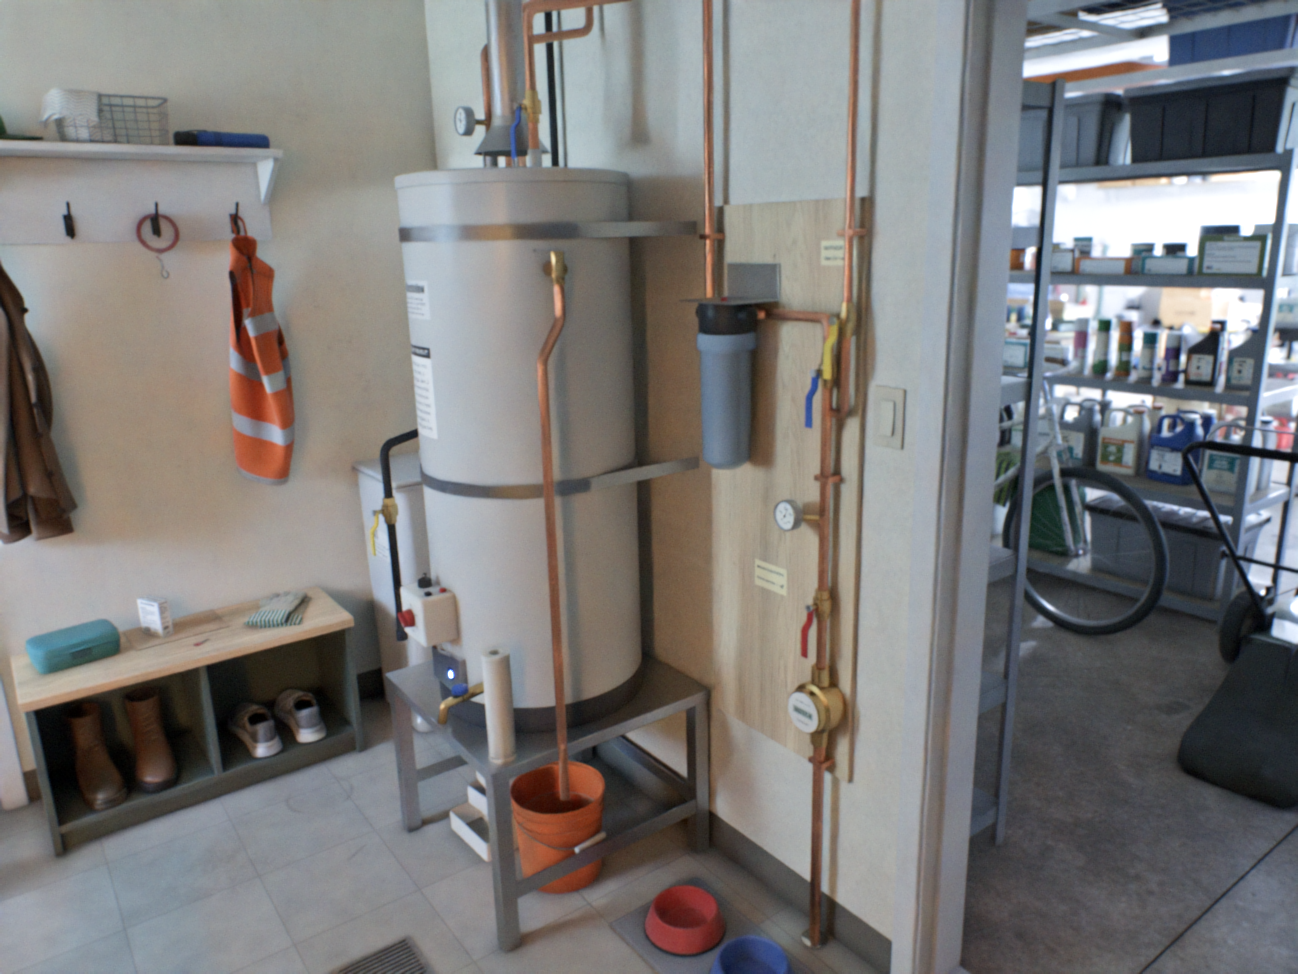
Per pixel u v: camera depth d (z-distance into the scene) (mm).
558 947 2118
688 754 2380
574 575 2081
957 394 1640
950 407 1635
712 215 1984
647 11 2105
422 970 2055
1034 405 2139
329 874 2383
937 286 1595
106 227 2557
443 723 2060
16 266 2470
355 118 2912
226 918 2236
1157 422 3925
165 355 2721
